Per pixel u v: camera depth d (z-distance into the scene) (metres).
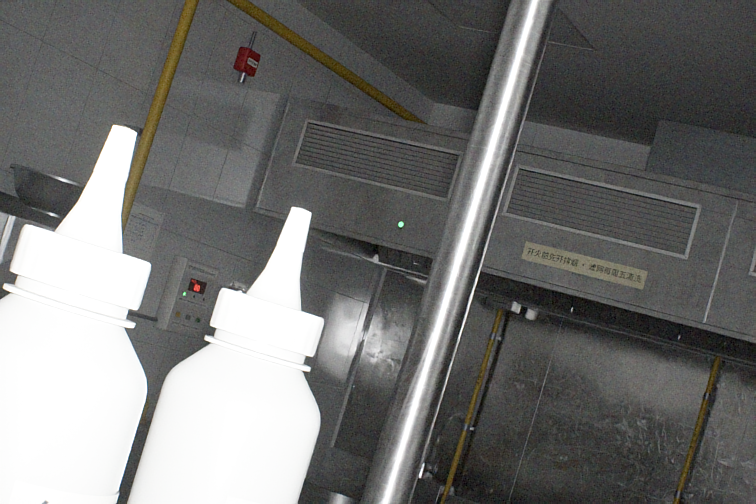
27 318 0.401
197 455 0.495
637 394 6.043
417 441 0.843
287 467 0.507
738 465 5.773
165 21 4.827
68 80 4.453
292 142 5.561
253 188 5.574
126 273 0.413
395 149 5.345
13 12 4.156
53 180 4.105
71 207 4.153
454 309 0.849
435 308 0.848
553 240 4.963
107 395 0.401
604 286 4.839
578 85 5.499
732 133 5.459
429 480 6.385
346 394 6.697
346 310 6.511
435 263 0.857
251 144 5.489
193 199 5.227
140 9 4.691
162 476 0.500
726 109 5.125
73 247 0.404
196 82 5.073
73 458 0.396
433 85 6.398
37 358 0.392
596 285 4.854
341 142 5.463
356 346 6.685
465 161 0.863
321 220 5.422
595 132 6.330
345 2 5.300
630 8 4.239
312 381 6.377
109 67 4.620
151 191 4.985
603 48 4.815
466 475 6.326
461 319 0.854
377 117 5.396
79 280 0.404
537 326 6.325
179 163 5.096
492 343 6.338
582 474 6.078
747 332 4.574
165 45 4.859
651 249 4.785
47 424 0.391
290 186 5.521
